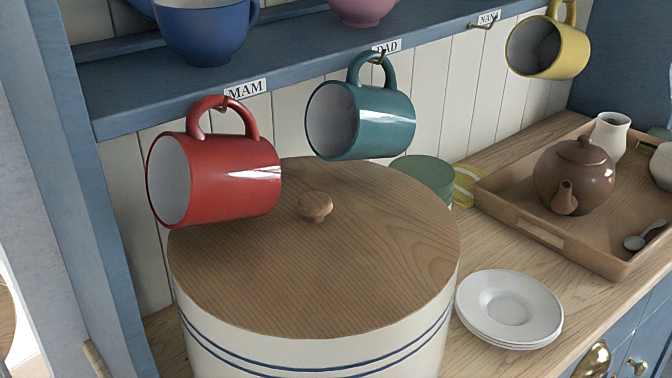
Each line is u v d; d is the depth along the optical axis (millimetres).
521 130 1292
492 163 1165
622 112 1286
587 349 844
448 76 1020
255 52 562
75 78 403
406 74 940
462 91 1069
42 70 396
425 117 1027
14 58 462
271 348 464
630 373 1221
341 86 588
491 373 718
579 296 837
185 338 557
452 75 1026
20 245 666
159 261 769
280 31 620
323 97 599
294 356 464
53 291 720
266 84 521
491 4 716
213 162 460
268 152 506
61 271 715
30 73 433
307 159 690
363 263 515
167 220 488
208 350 508
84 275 594
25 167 631
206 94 483
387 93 589
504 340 723
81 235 519
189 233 562
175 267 522
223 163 466
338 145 619
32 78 434
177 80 499
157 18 498
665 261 906
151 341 760
